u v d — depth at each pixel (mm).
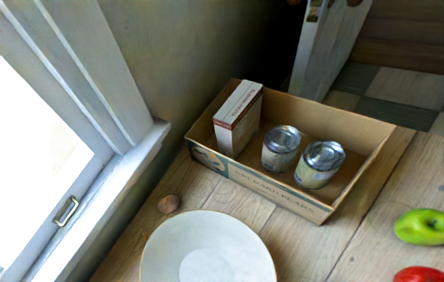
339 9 737
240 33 823
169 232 678
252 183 647
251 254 595
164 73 637
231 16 738
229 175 705
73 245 622
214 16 679
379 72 1397
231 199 710
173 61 641
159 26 551
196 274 664
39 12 368
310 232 607
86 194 679
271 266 534
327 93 1465
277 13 957
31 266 660
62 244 636
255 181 626
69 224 651
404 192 567
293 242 613
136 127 626
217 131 654
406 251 528
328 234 592
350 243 569
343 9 811
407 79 1329
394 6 1507
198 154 731
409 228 500
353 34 1260
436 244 485
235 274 626
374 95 1362
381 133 545
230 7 713
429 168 566
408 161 585
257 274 577
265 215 660
